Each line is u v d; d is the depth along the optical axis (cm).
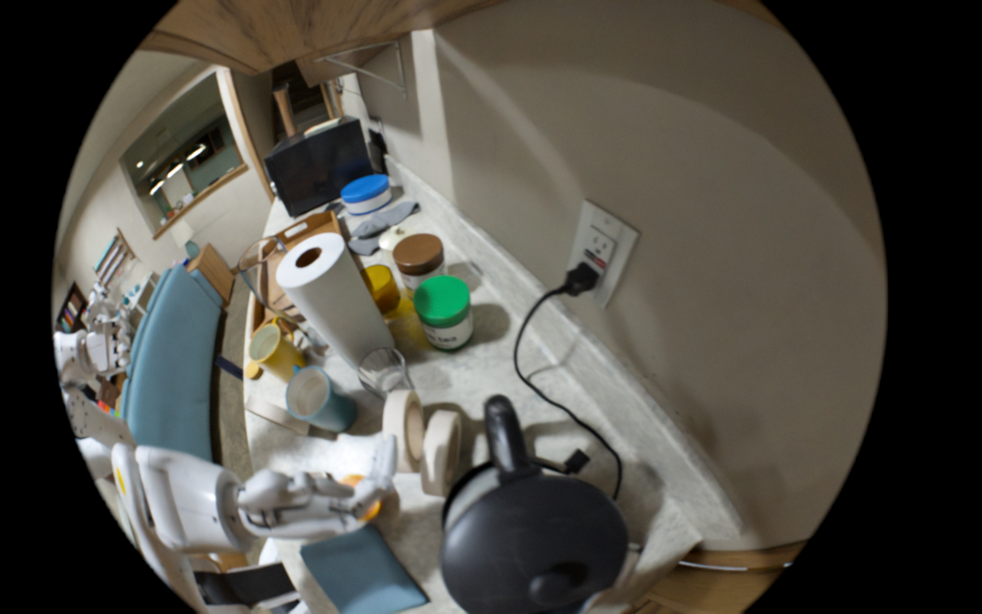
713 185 11.4
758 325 11.0
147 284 133.2
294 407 29.3
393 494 28.2
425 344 44.7
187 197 134.9
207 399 104.2
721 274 13.5
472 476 28.6
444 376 40.5
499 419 16.5
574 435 32.4
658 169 15.1
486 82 26.5
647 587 12.5
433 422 26.1
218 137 286.9
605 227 22.8
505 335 44.8
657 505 22.2
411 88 45.7
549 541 9.5
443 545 10.2
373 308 36.1
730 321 13.7
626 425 28.9
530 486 12.3
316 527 10.7
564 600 6.5
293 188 75.9
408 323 47.9
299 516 10.7
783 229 7.2
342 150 77.3
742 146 7.7
